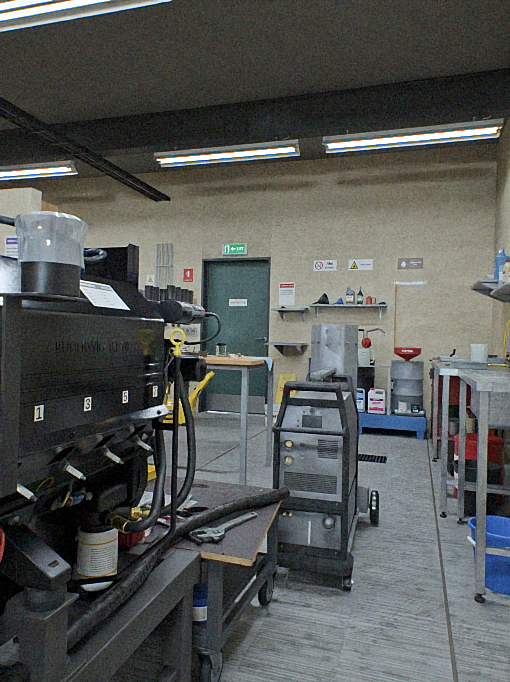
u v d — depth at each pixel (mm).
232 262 7241
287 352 6873
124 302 1142
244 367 3620
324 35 4040
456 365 3204
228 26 3954
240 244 7000
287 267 6875
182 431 5786
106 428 999
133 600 1193
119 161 7046
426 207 6351
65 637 915
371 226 6548
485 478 2134
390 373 5996
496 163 6120
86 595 1705
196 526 1591
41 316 841
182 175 7337
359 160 6595
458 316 6239
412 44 4141
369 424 5817
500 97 4553
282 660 1721
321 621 1961
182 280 7335
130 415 1101
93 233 7776
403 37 4049
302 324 6812
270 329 6944
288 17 3828
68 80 4856
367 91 4889
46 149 5981
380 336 6511
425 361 6350
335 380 2789
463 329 6222
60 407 892
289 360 6864
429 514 3205
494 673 1691
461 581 2323
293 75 4651
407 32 3984
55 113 5584
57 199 7968
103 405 1014
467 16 3785
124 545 1474
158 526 1655
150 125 5580
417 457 4774
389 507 3317
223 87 4901
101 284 1119
